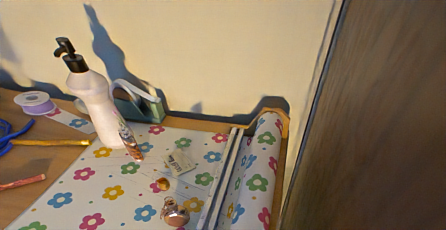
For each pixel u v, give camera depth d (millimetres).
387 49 193
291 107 547
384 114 173
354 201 199
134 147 454
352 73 277
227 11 433
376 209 158
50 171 465
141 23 477
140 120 570
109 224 391
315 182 379
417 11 162
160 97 592
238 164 482
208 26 456
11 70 630
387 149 158
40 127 547
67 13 497
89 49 539
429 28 144
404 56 163
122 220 396
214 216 381
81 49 543
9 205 414
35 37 550
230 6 428
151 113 571
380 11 230
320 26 426
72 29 517
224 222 394
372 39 234
